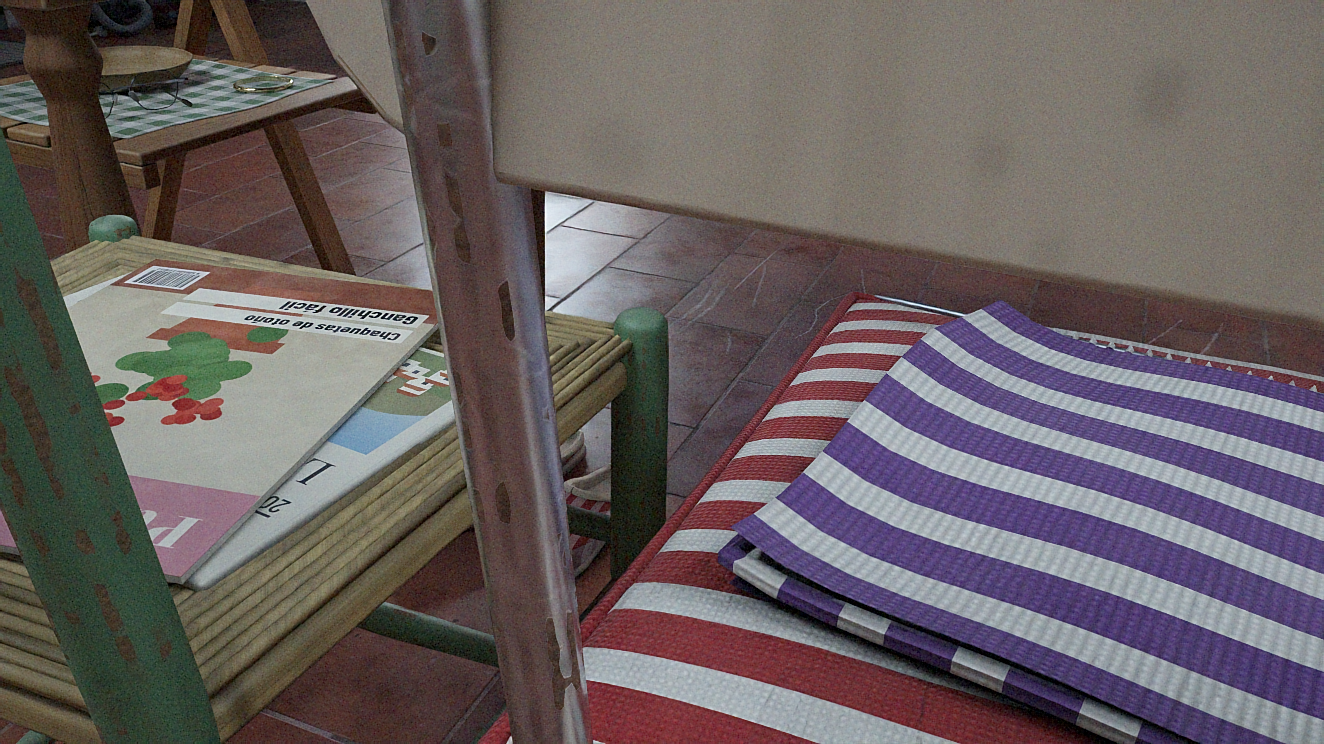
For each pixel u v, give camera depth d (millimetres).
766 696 312
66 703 365
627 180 162
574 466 1318
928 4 133
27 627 392
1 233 250
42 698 381
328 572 423
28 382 267
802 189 150
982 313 489
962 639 309
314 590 411
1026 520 366
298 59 3406
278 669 401
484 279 182
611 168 162
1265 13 118
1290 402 434
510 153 169
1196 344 1672
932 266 1941
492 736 311
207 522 440
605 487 1247
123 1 3733
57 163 780
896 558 353
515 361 192
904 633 317
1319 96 119
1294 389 443
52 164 1013
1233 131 124
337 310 628
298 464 484
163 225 1500
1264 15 118
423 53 160
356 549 436
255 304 633
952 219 142
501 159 170
